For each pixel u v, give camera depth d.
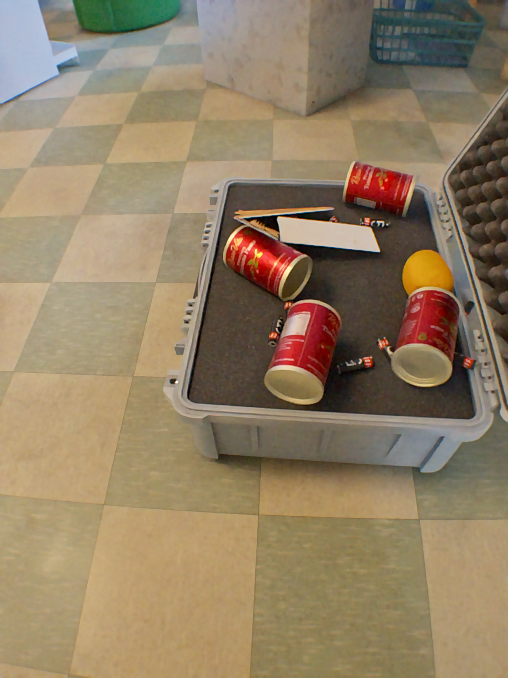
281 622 0.569
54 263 1.014
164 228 1.064
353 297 0.697
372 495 0.664
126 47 1.829
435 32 1.802
